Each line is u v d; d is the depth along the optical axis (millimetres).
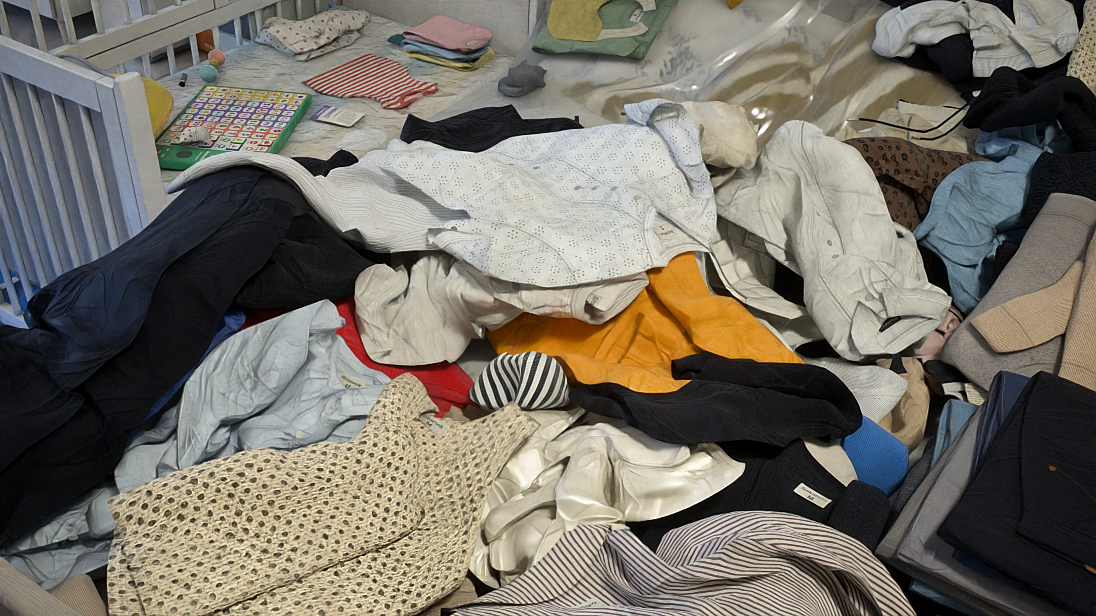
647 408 1208
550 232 1493
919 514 1116
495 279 1476
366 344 1421
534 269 1446
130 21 2457
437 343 1470
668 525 1191
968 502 1072
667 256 1478
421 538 1172
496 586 1197
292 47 2658
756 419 1242
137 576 1034
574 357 1371
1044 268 1559
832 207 1700
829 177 1714
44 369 1303
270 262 1443
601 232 1497
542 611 1014
